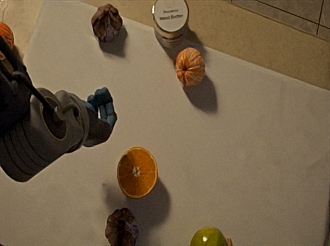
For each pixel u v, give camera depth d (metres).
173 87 0.870
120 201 0.810
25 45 0.895
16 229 0.796
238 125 0.849
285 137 0.843
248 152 0.835
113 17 0.870
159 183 0.819
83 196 0.812
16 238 0.792
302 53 0.892
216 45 0.896
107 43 0.895
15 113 0.516
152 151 0.835
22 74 0.523
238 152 0.835
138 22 0.908
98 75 0.876
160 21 0.851
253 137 0.843
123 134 0.844
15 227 0.797
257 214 0.804
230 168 0.827
